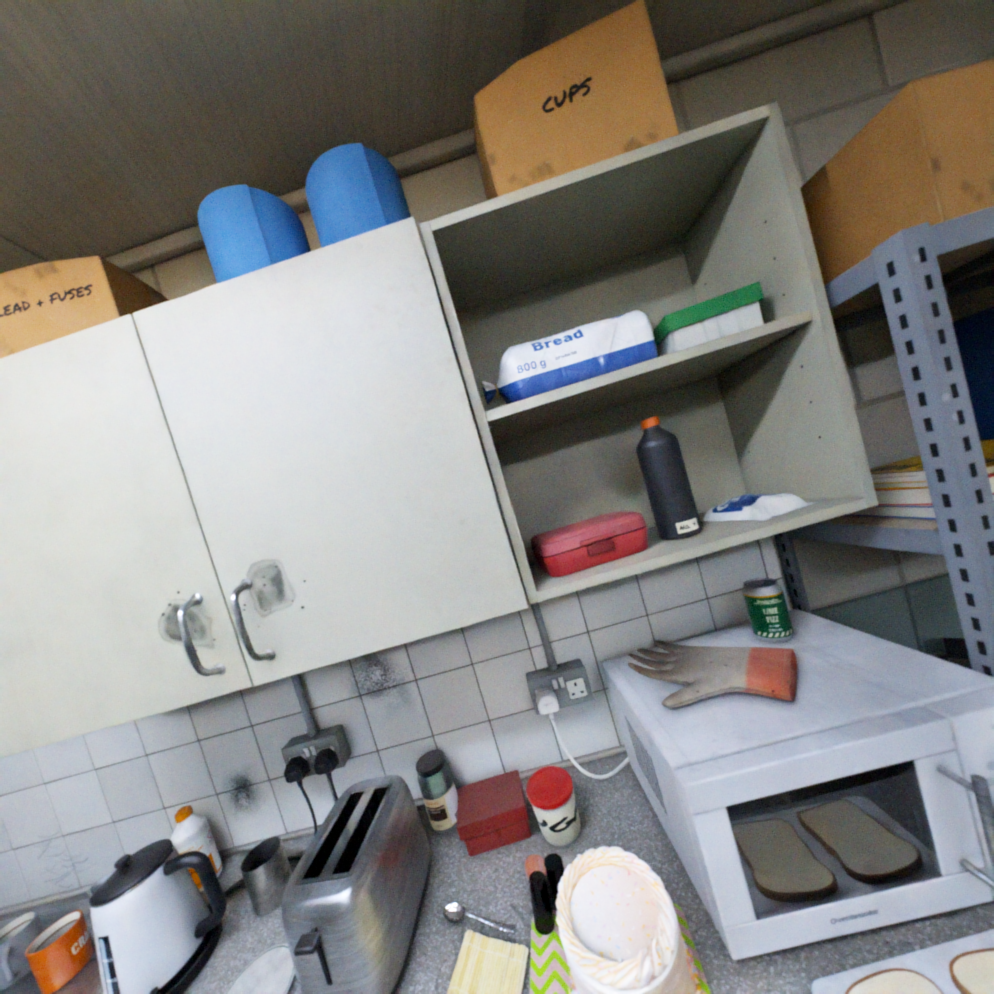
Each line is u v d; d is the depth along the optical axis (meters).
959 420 0.485
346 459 0.579
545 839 0.722
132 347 0.581
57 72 0.550
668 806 0.575
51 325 0.620
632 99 0.565
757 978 0.458
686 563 0.858
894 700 0.488
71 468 0.595
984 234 0.474
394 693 0.900
